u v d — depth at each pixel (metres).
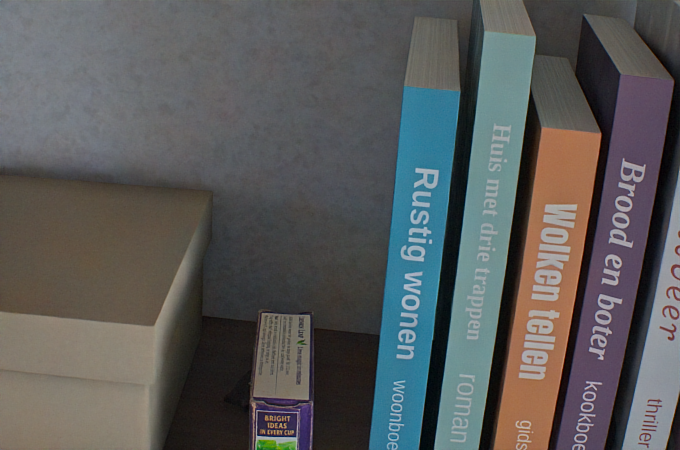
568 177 0.441
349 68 0.607
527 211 0.456
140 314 0.475
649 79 0.429
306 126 0.622
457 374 0.485
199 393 0.586
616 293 0.465
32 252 0.526
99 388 0.483
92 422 0.490
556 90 0.491
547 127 0.434
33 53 0.621
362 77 0.608
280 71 0.611
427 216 0.451
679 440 0.486
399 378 0.481
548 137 0.435
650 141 0.439
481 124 0.441
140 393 0.483
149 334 0.467
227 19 0.603
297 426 0.453
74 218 0.570
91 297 0.486
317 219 0.642
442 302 0.585
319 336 0.658
